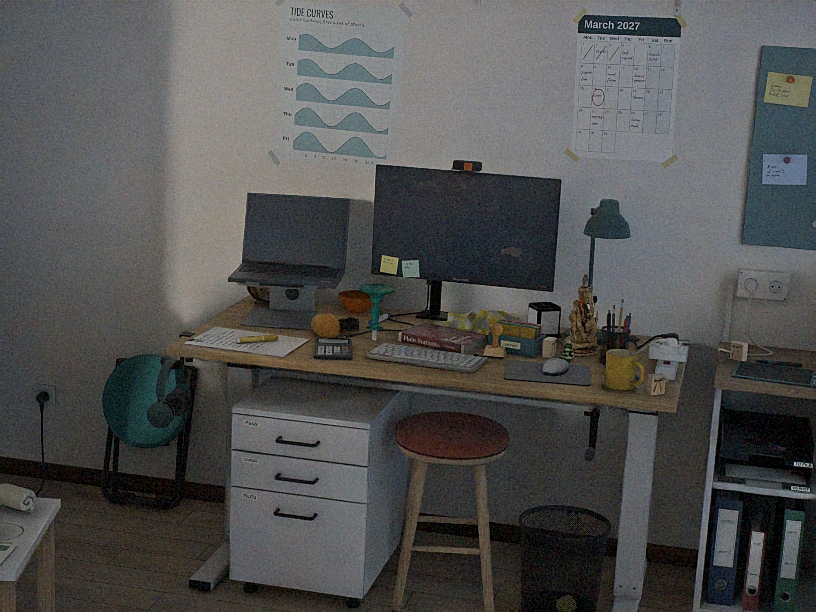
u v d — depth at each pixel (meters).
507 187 4.154
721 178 4.322
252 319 4.367
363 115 4.533
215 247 4.746
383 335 4.280
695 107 4.295
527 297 4.539
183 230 4.759
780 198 4.283
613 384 3.821
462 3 4.387
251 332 4.228
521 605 4.190
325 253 4.463
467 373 3.930
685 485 4.552
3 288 4.960
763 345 4.400
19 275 4.935
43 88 4.765
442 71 4.446
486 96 4.432
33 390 5.019
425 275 4.269
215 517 4.810
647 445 4.138
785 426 4.337
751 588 4.169
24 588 4.214
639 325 4.476
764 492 4.048
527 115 4.415
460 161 4.159
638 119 4.339
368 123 4.535
